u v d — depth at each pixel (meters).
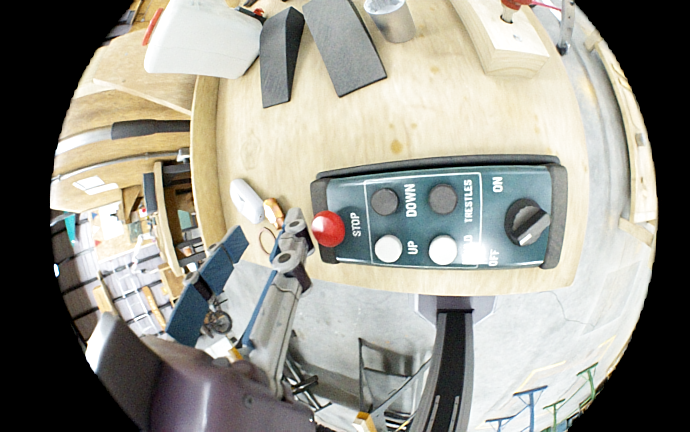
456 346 0.502
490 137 0.105
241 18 0.117
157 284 2.060
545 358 0.600
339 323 1.392
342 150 0.160
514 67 0.069
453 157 0.108
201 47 0.103
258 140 0.207
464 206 0.096
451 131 0.118
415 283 0.154
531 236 0.066
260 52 0.152
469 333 0.540
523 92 0.081
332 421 2.475
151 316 1.764
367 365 1.383
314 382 1.887
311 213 0.189
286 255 0.097
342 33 0.114
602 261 0.372
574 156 0.069
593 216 0.427
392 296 1.121
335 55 0.127
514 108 0.090
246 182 0.233
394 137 0.138
